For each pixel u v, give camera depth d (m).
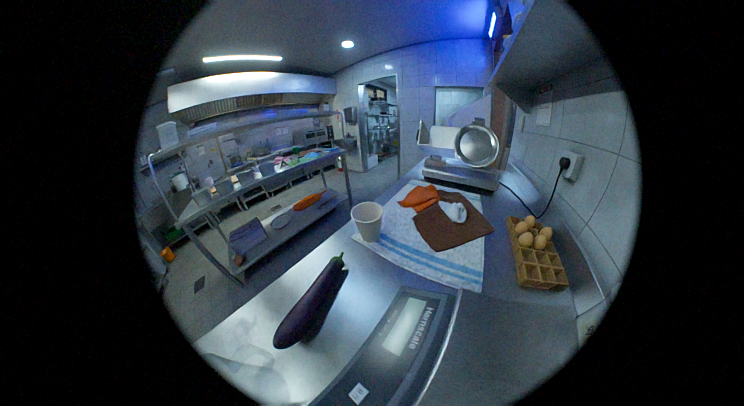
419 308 0.132
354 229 0.364
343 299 0.185
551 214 0.237
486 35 0.836
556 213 0.214
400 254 0.281
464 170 0.610
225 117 1.285
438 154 0.679
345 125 2.900
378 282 0.222
